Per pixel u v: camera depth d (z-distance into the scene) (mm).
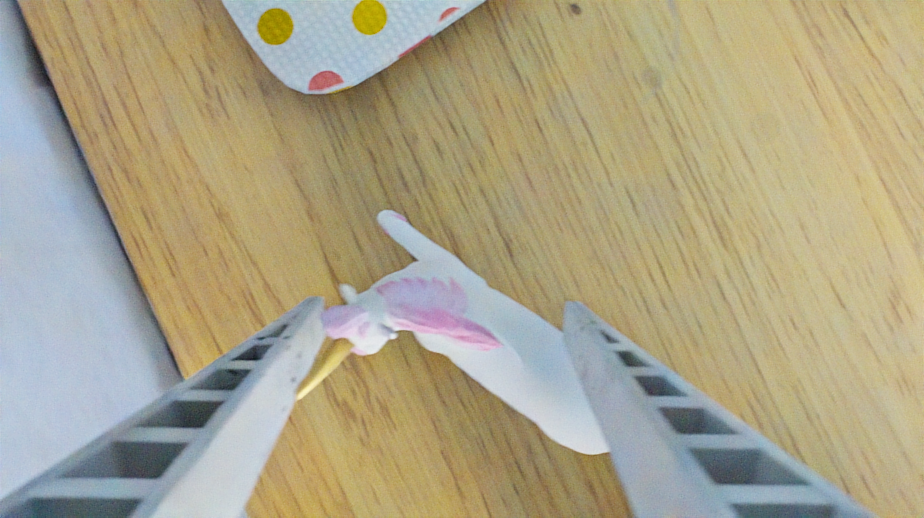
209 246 219
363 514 214
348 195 216
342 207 216
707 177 208
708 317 207
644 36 210
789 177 206
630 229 209
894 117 204
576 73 211
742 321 206
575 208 211
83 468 69
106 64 222
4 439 155
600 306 210
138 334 230
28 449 160
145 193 221
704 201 208
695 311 208
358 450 215
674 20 209
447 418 213
